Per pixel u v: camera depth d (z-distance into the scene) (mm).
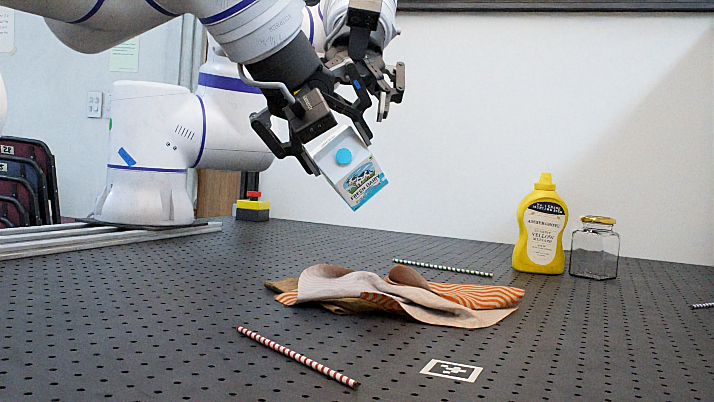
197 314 778
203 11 687
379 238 1694
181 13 722
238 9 678
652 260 1672
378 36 950
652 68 1674
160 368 580
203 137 1420
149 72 3059
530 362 685
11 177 2538
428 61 1854
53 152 3220
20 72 3259
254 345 670
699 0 1608
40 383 523
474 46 1813
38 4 630
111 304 794
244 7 678
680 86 1655
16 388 509
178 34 2993
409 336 752
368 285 937
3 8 3273
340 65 778
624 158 1701
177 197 1407
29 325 680
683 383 653
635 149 1692
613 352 751
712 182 1639
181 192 1424
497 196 1805
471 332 792
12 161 2592
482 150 1814
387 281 922
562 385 618
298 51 731
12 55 3269
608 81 1708
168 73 3014
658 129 1674
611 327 877
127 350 623
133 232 1293
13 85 3273
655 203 1681
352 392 557
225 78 1431
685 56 1650
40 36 3219
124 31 732
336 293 854
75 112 3178
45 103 3224
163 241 1348
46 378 535
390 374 612
